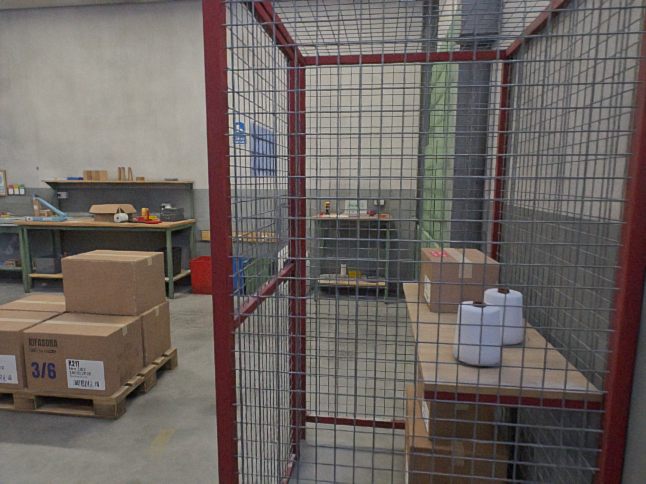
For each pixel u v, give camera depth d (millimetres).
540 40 1663
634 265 970
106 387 2595
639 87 938
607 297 1133
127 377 2771
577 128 1331
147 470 2154
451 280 1691
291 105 1925
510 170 2009
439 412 1752
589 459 1208
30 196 6088
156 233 5921
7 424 2554
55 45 5718
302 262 2266
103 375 2584
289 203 1991
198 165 5703
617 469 1042
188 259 5916
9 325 2720
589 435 1211
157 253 3169
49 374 2633
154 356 3100
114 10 5548
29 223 5314
